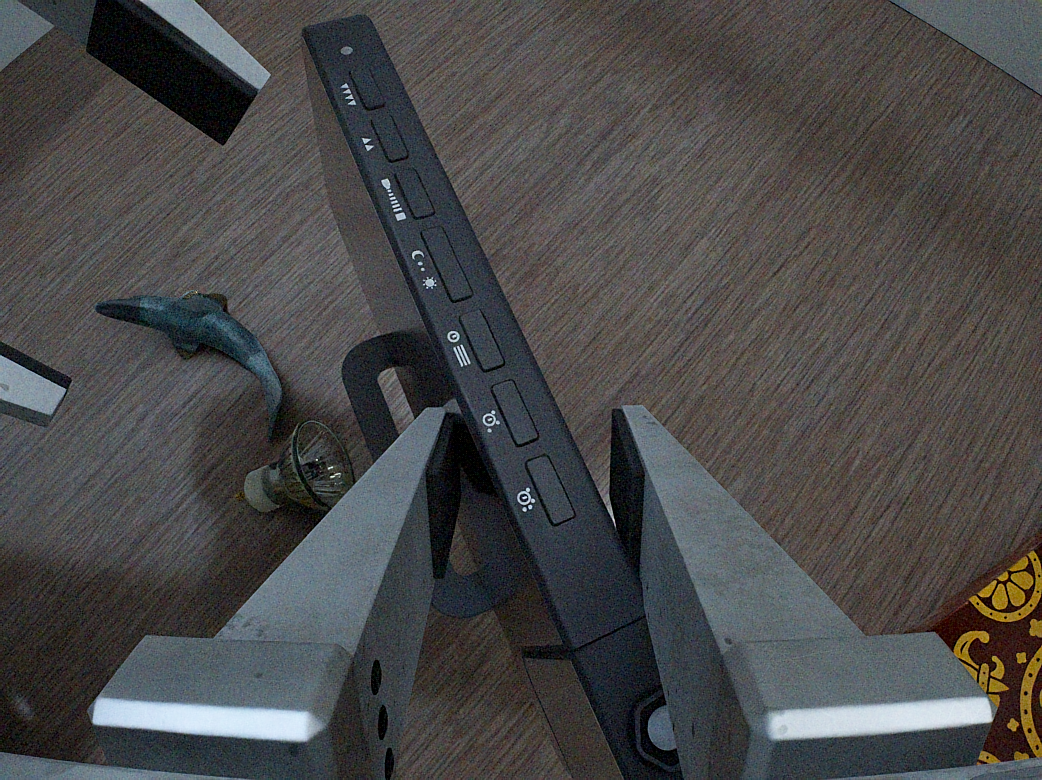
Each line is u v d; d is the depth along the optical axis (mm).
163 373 378
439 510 115
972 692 52
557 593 112
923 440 353
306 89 441
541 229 400
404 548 94
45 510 354
